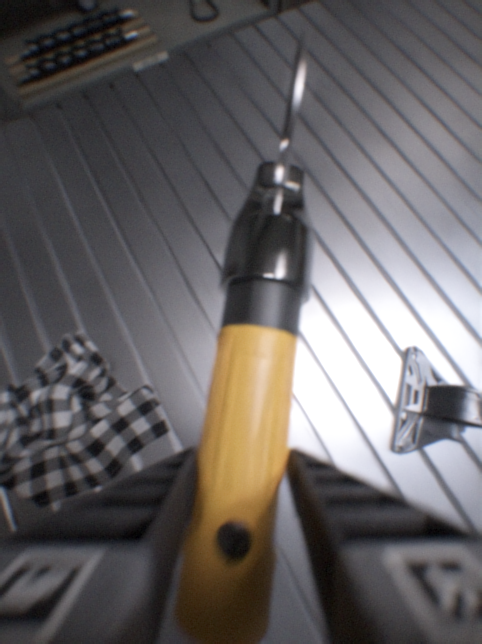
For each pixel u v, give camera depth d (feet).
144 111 1.719
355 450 1.183
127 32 2.957
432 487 1.140
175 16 3.015
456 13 1.919
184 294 1.387
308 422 1.254
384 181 1.547
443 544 0.206
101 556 0.196
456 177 1.573
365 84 1.748
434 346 1.296
